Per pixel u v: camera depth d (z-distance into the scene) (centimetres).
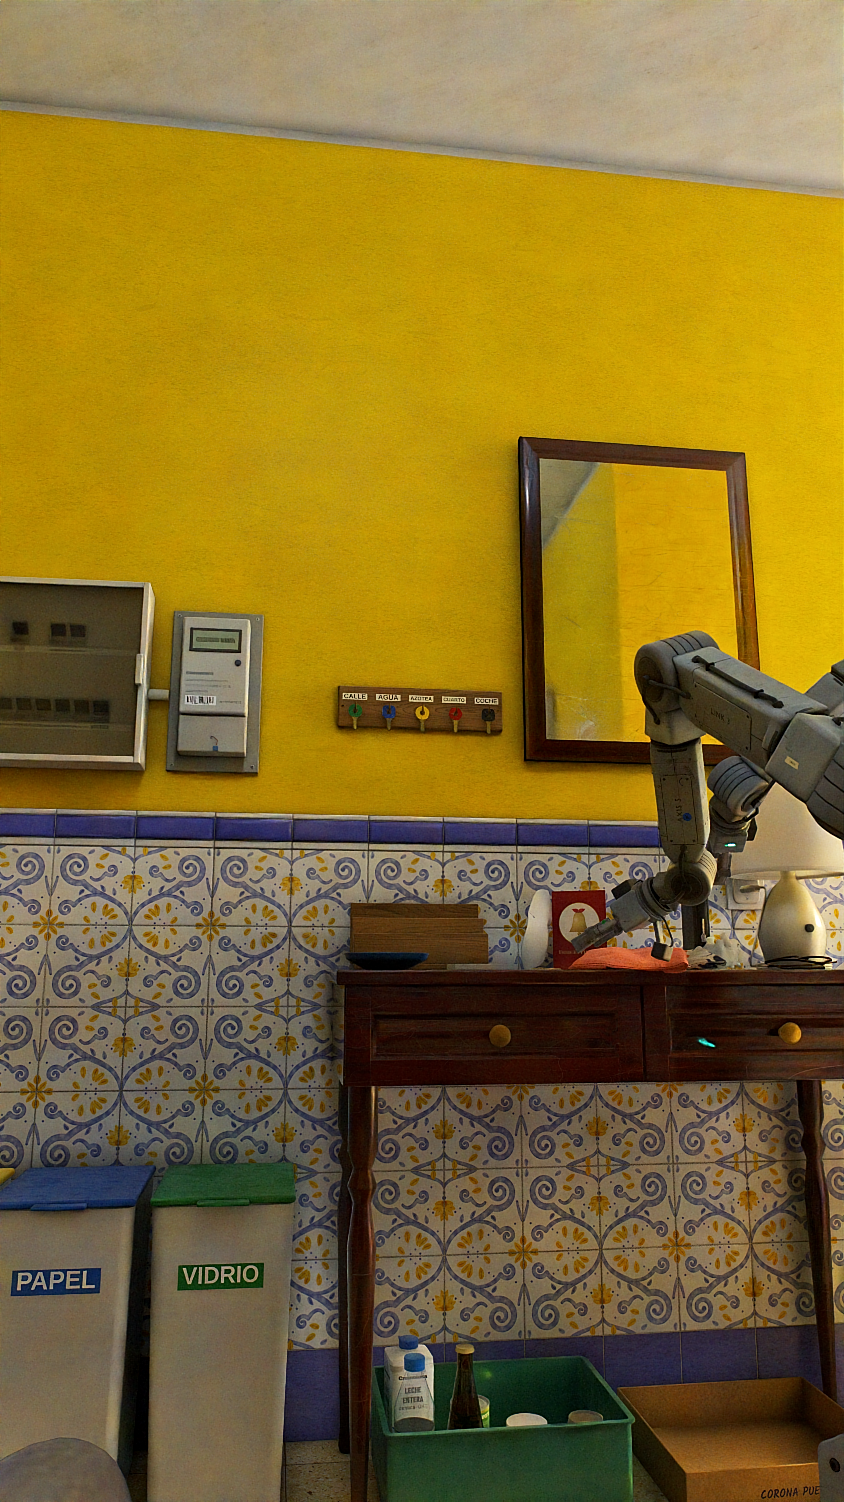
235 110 232.6
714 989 171.5
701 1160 201.7
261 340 226.1
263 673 210.9
